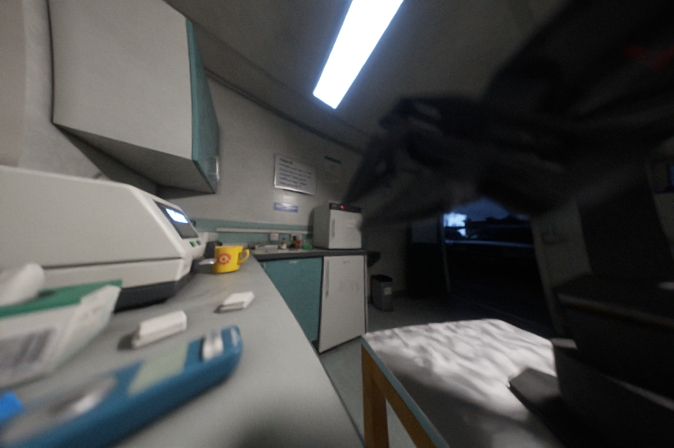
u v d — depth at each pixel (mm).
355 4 1198
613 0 123
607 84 124
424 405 257
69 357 271
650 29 143
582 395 270
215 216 1630
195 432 160
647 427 236
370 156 158
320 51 1450
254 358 222
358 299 1740
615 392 247
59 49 813
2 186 342
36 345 241
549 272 2592
